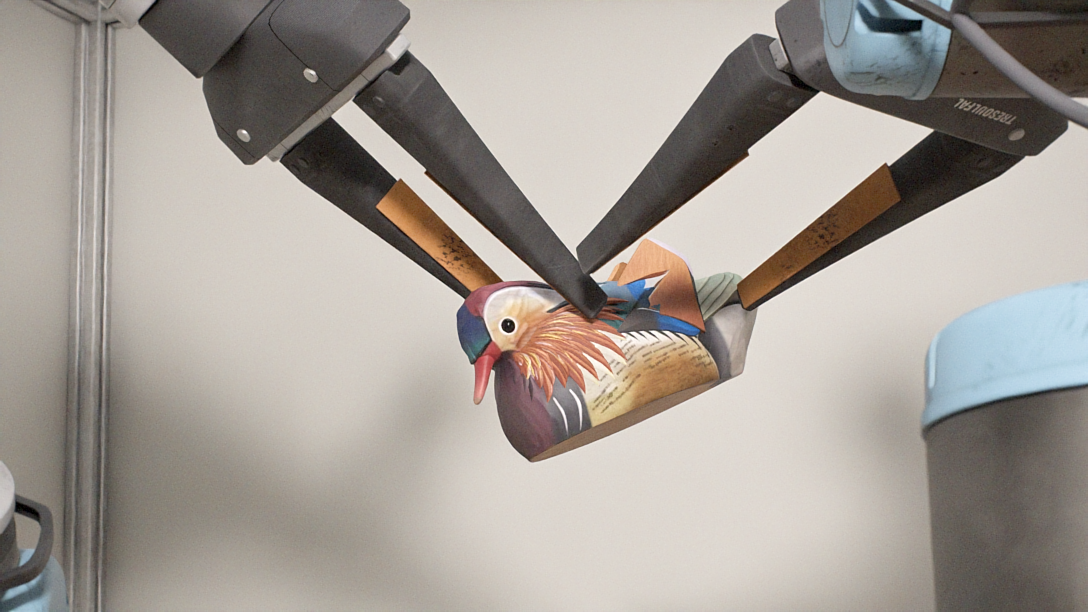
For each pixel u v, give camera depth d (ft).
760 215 4.437
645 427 4.452
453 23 4.806
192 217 4.987
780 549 4.292
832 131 4.408
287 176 4.905
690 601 4.346
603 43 4.650
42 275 4.926
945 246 4.271
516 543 4.519
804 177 4.414
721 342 2.925
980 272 4.234
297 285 4.843
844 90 2.467
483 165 2.751
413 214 2.937
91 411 4.921
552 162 4.647
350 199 2.934
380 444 4.687
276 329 4.843
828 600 4.235
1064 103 1.764
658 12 4.612
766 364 4.374
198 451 4.866
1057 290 1.370
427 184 4.758
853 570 4.227
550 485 4.512
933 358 1.466
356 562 4.659
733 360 2.954
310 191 4.874
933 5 1.950
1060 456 1.342
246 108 2.855
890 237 4.319
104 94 5.118
